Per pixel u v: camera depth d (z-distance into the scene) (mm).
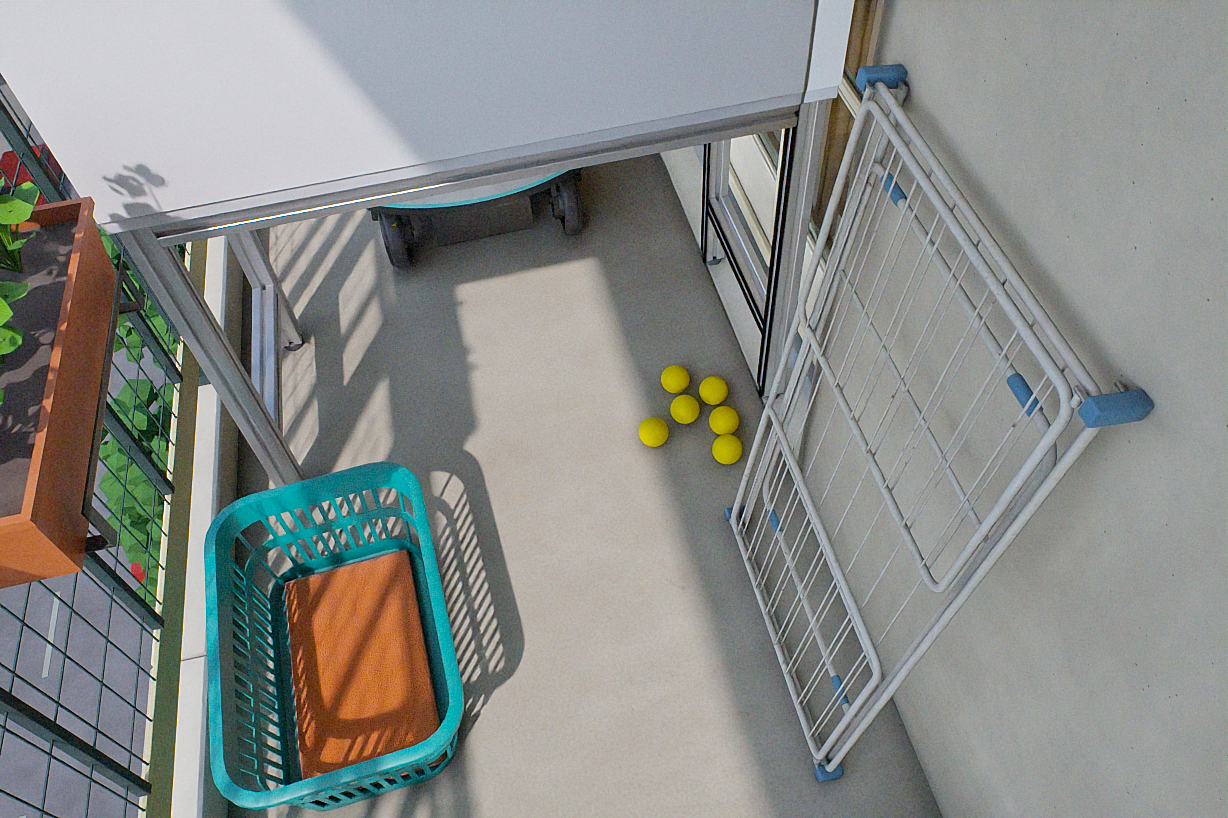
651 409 2130
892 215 1279
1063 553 1028
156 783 1465
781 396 2130
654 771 1645
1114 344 867
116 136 1268
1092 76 820
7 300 1025
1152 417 836
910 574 1488
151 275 1477
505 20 1263
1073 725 1084
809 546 1895
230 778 1433
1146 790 965
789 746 1657
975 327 1032
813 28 1379
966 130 1045
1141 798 978
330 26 1216
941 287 1182
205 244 2304
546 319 2318
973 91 1014
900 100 1158
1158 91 747
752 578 1822
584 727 1699
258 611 1776
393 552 1935
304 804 1540
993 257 959
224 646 1586
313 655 1785
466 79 1318
